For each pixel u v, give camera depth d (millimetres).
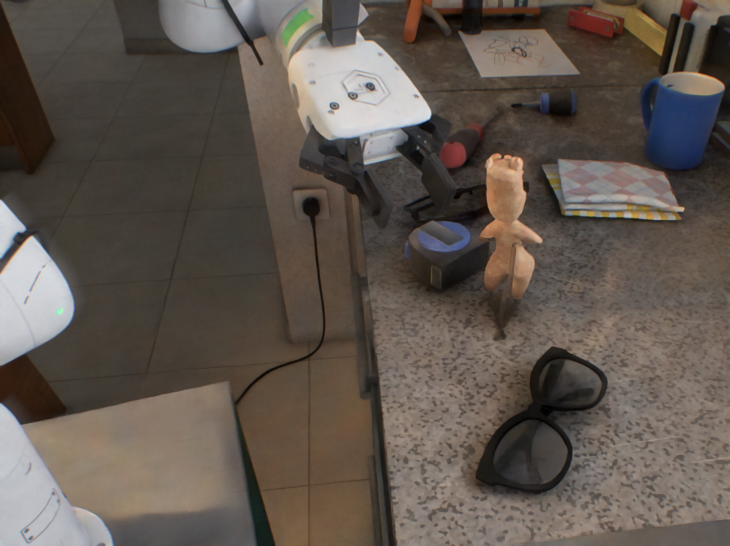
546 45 1196
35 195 2540
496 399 545
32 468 511
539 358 545
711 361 585
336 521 1514
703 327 620
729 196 805
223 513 648
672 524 461
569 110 956
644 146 901
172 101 3226
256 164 2771
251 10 606
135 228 2389
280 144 1547
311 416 1747
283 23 583
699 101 786
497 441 488
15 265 431
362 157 550
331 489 1578
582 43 1210
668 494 479
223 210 2495
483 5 1277
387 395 545
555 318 624
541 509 467
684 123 806
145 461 692
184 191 2592
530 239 556
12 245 432
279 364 1889
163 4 585
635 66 1129
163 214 2463
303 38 576
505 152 877
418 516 460
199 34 595
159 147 2863
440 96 1011
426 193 791
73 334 1960
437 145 581
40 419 1606
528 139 908
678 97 791
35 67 3505
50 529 537
